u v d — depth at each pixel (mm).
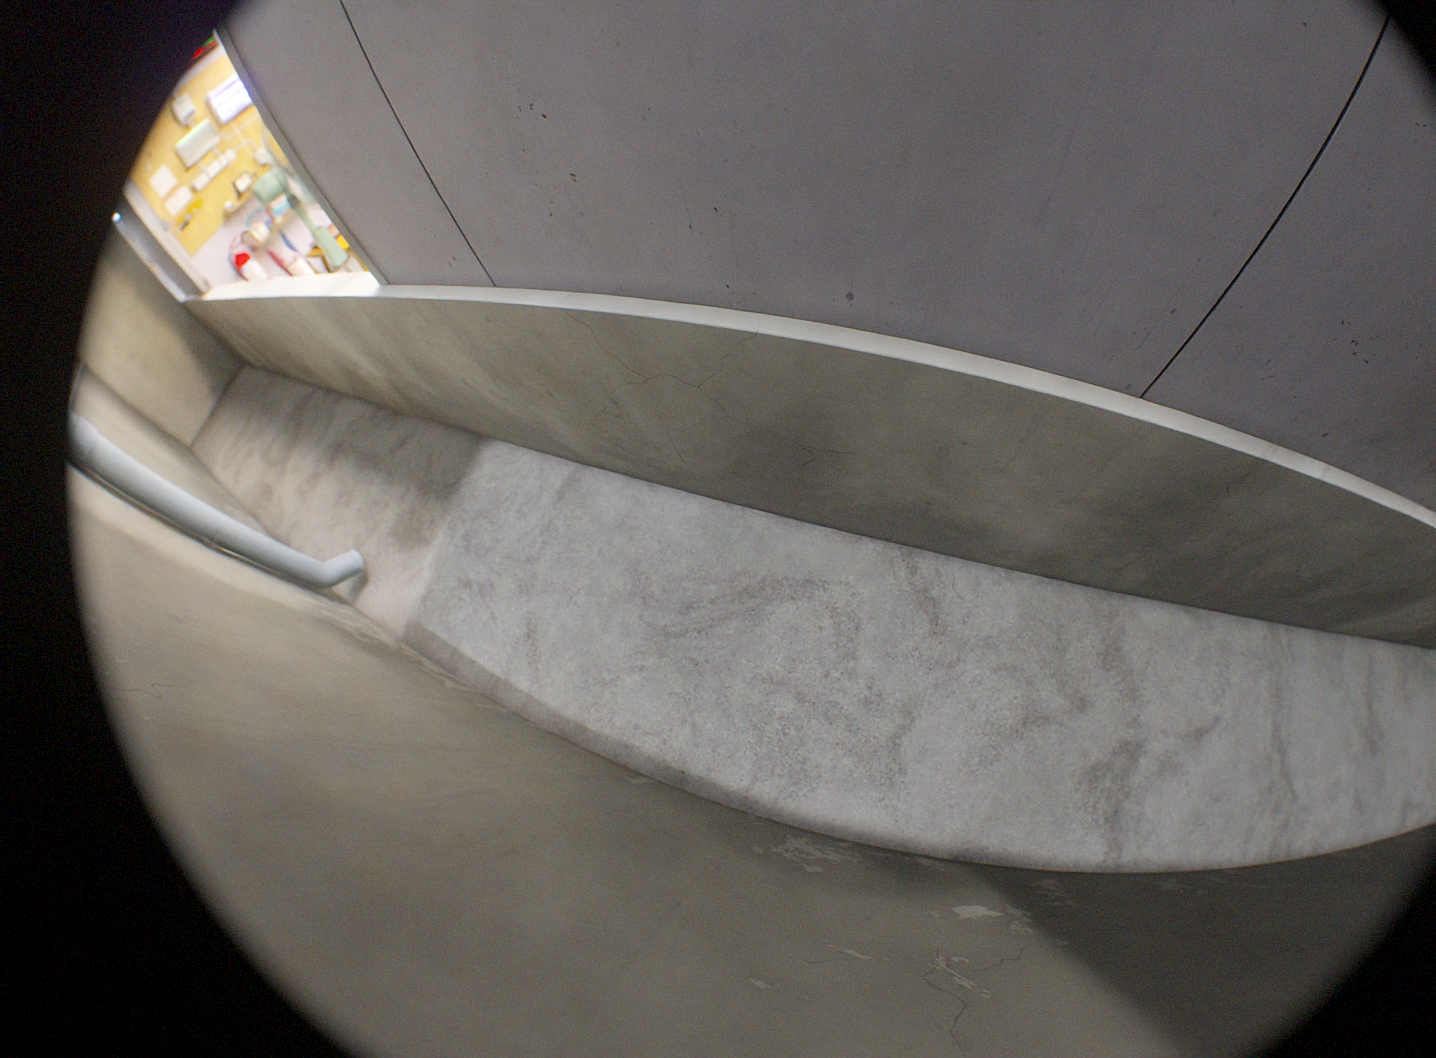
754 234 565
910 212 480
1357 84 157
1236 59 211
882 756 1013
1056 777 954
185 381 1508
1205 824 825
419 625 1163
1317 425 491
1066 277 486
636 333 754
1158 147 316
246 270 1704
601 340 797
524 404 1148
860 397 753
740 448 1029
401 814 345
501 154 502
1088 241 435
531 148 491
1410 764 703
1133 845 836
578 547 1296
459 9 305
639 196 543
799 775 996
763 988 303
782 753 1023
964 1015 283
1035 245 465
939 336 638
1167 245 398
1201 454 603
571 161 505
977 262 512
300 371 1621
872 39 321
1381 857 465
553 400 1075
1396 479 478
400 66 364
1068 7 243
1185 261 403
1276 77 202
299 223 2062
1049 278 496
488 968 200
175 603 335
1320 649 1008
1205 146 292
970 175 419
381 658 859
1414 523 487
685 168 494
